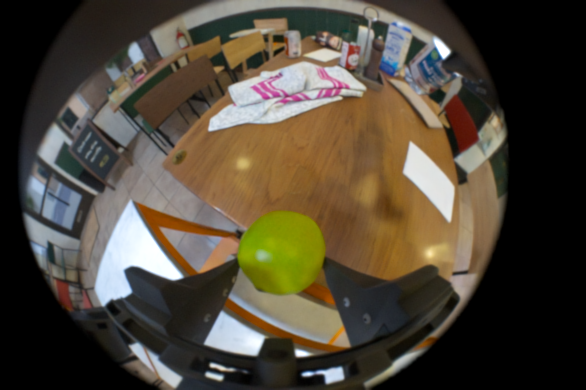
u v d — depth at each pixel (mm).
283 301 416
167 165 285
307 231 87
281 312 389
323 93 304
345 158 232
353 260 150
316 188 214
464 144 215
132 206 204
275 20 1011
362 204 188
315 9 812
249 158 260
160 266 146
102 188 1266
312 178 224
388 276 120
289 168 239
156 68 1032
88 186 1135
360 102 303
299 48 444
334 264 76
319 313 359
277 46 1183
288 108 308
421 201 159
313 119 288
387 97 307
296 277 67
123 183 1286
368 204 186
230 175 248
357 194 197
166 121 1716
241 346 82
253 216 207
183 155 289
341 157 234
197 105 1747
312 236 85
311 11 857
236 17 1218
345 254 158
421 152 202
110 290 106
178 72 539
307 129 276
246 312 134
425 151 203
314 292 482
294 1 824
